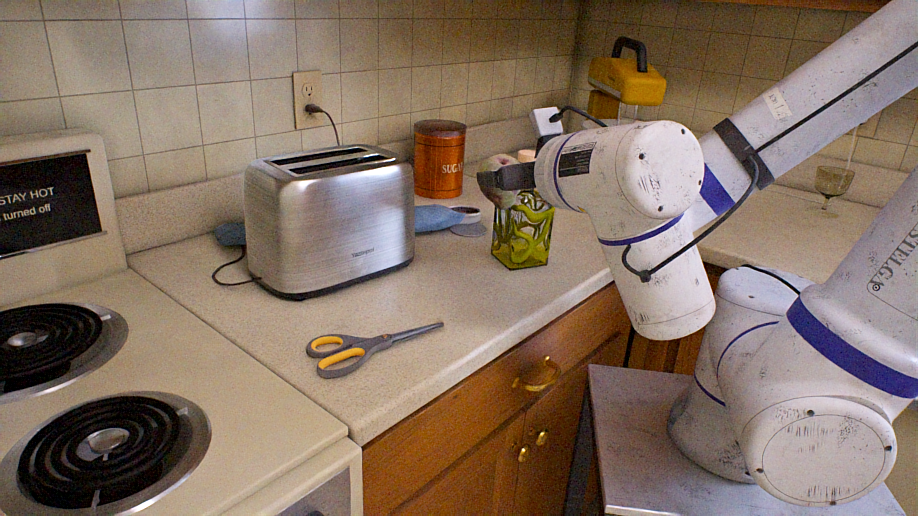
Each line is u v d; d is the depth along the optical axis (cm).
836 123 68.7
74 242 89.7
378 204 94.4
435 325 85.5
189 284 94.6
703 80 172.4
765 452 66.8
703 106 174.4
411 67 142.0
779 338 70.1
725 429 88.6
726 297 84.9
